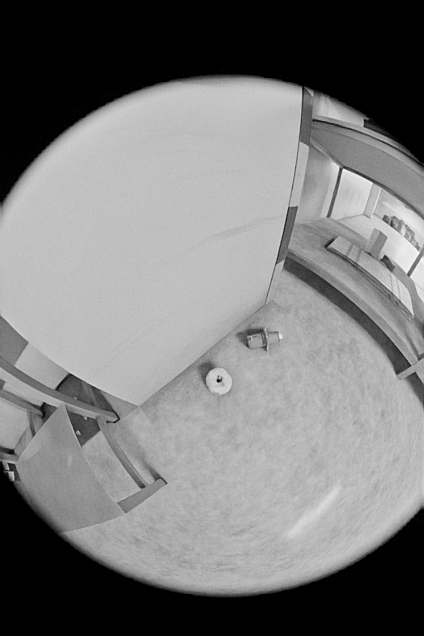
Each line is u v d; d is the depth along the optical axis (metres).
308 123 0.094
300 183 0.269
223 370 0.464
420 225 3.414
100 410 0.342
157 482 0.293
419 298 0.601
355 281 0.552
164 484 0.309
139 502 0.171
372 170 0.308
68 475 0.122
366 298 0.501
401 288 0.546
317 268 0.598
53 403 0.181
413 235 4.581
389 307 0.491
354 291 0.516
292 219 0.369
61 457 0.139
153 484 0.271
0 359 0.062
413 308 0.520
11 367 0.087
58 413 0.188
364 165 0.313
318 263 0.588
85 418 0.387
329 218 1.073
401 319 0.460
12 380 0.083
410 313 0.449
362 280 0.565
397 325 0.439
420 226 3.469
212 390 0.446
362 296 0.504
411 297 0.578
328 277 0.582
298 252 0.620
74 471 0.133
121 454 0.278
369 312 0.503
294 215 0.360
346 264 0.619
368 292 0.523
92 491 0.122
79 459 0.152
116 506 0.119
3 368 0.065
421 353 0.344
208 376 0.460
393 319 0.455
